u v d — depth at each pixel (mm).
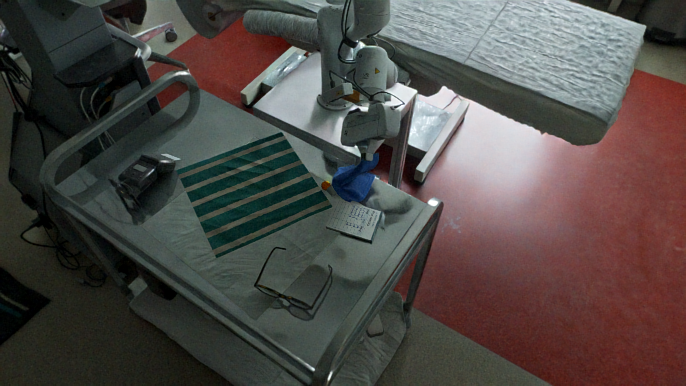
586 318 1756
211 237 1078
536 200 2095
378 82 1099
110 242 1076
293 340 934
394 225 1108
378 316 1502
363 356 1431
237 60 2690
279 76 2451
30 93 1579
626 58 1610
